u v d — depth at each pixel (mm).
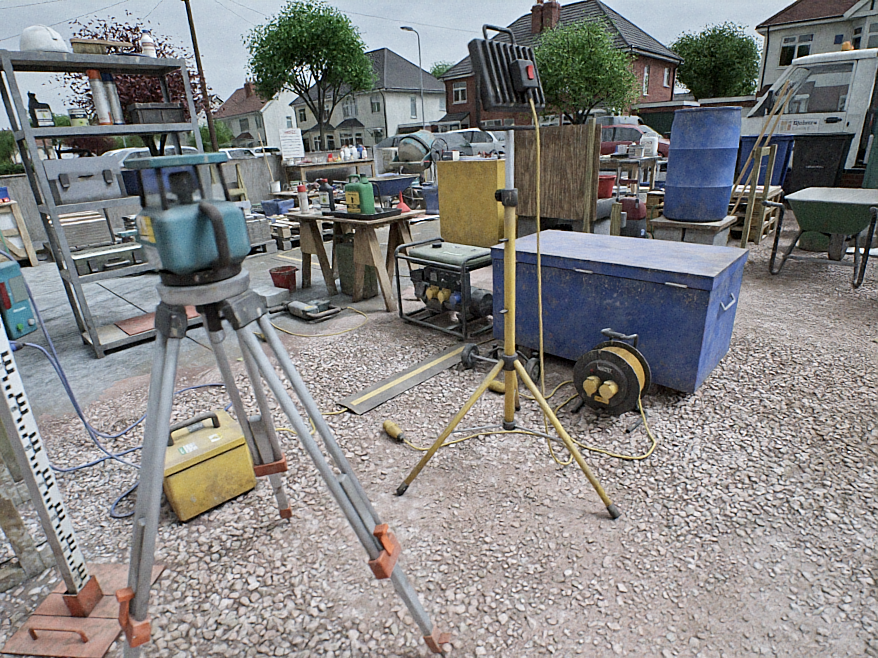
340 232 4061
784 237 5013
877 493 1479
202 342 3011
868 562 1248
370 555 947
